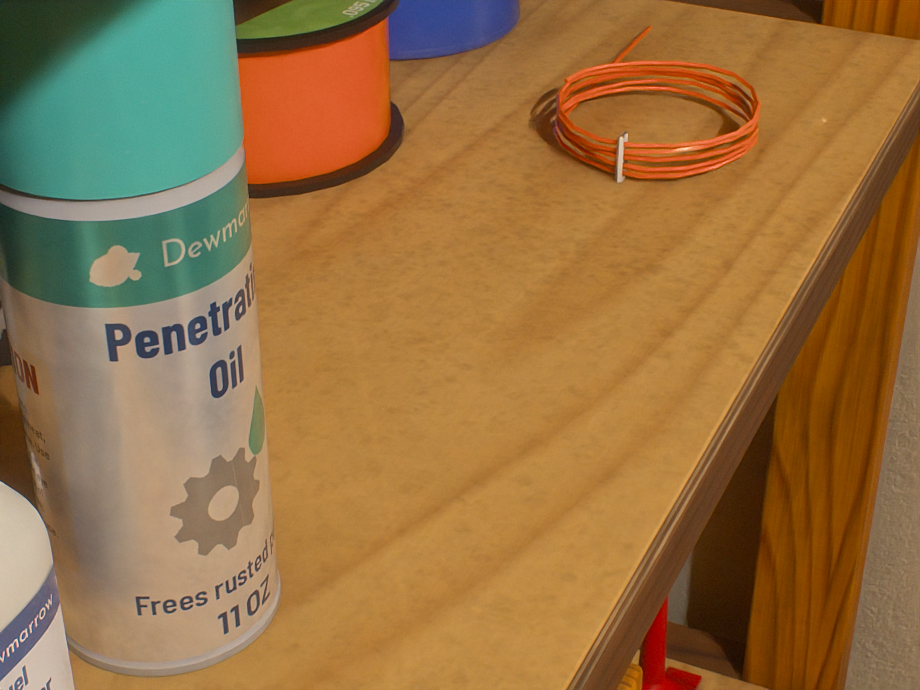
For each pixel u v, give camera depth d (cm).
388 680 46.1
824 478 101.9
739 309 63.0
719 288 64.3
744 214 69.6
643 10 89.6
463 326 62.0
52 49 36.5
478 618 48.2
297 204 70.4
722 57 84.0
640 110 78.5
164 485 42.9
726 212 69.7
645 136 76.1
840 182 72.1
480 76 82.0
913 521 108.9
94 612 45.4
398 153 74.6
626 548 50.9
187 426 42.3
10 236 39.8
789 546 105.6
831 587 105.7
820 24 88.1
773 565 106.8
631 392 58.2
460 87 80.8
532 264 66.0
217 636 46.2
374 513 52.4
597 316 62.6
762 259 66.3
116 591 44.7
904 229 91.6
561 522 52.0
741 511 114.4
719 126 77.0
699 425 56.5
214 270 40.8
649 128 76.8
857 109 78.6
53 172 38.1
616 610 49.1
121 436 41.9
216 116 39.2
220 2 38.3
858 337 96.1
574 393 58.2
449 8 82.8
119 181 38.2
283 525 51.9
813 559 105.2
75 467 42.8
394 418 56.9
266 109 69.4
